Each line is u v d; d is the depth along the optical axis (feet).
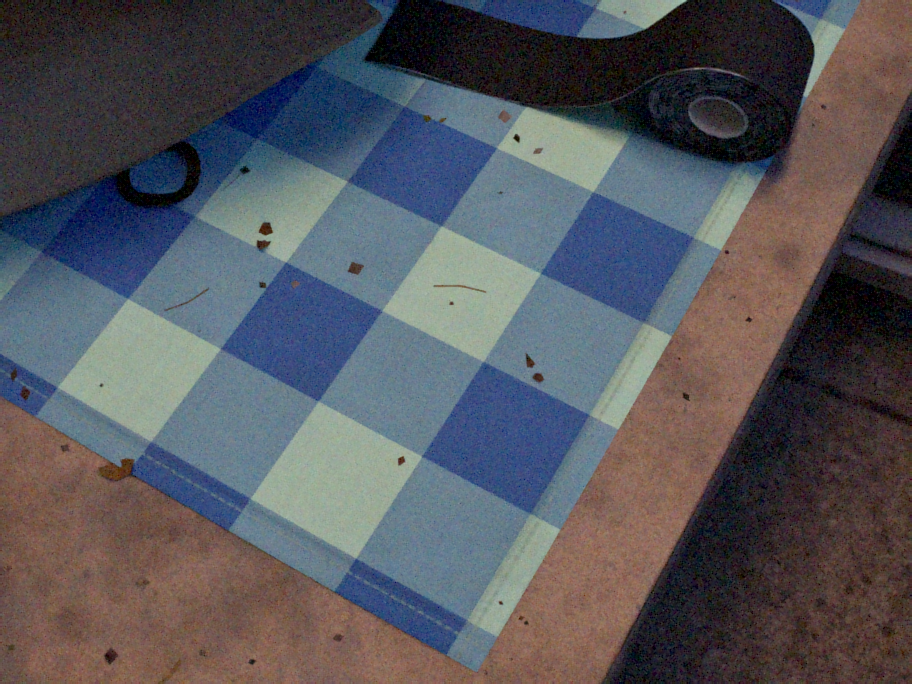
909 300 3.999
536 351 1.204
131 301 1.237
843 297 4.008
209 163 1.315
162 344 1.214
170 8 1.356
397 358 1.203
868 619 3.507
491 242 1.263
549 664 1.064
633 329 1.214
